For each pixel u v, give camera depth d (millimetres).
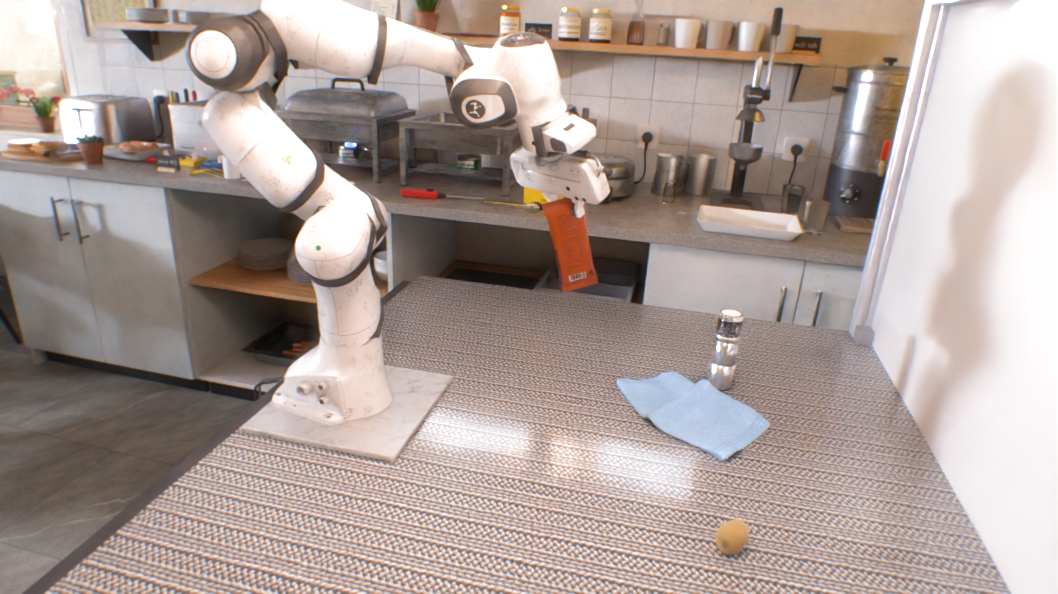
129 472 2140
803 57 2028
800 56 2029
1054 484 822
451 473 1082
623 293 2298
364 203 1146
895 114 1930
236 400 2584
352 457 1109
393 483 1051
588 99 2416
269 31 983
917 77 1436
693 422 1248
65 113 2598
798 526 997
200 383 2623
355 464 1092
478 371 1412
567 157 1094
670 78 2321
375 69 1047
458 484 1056
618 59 2343
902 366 1402
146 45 2754
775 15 2009
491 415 1252
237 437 1146
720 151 2363
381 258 2518
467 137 2141
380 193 2117
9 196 2451
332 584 853
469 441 1169
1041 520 839
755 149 2023
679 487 1074
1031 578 842
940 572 917
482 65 1017
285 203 1095
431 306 1730
